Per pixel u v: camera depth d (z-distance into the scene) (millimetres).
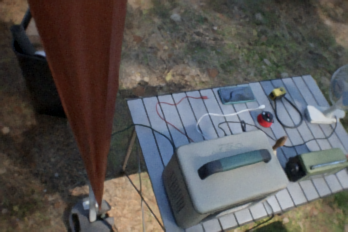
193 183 831
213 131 1177
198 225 983
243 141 941
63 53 506
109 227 1457
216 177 858
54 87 1453
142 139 1083
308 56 2547
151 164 1045
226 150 910
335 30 2832
